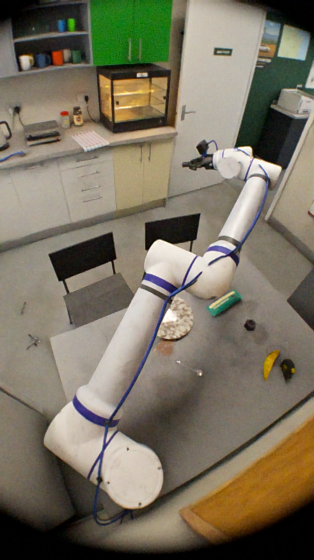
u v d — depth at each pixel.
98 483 0.593
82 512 1.196
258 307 1.286
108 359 0.718
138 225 2.780
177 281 0.764
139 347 0.721
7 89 1.899
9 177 1.928
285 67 2.912
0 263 2.338
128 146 2.228
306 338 1.177
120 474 0.596
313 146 2.120
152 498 0.563
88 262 1.553
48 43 1.768
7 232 2.265
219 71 2.246
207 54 2.070
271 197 3.285
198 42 1.954
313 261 2.517
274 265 2.477
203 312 1.254
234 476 0.520
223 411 0.958
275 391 1.011
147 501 0.557
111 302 1.599
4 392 1.046
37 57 1.646
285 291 2.269
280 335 1.185
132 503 0.553
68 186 2.237
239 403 0.979
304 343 1.159
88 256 1.525
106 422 0.658
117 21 1.651
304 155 2.234
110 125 2.186
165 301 0.740
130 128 2.227
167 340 1.149
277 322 1.232
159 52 1.954
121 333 0.734
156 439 0.887
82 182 2.274
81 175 2.220
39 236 2.544
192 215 1.659
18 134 2.174
